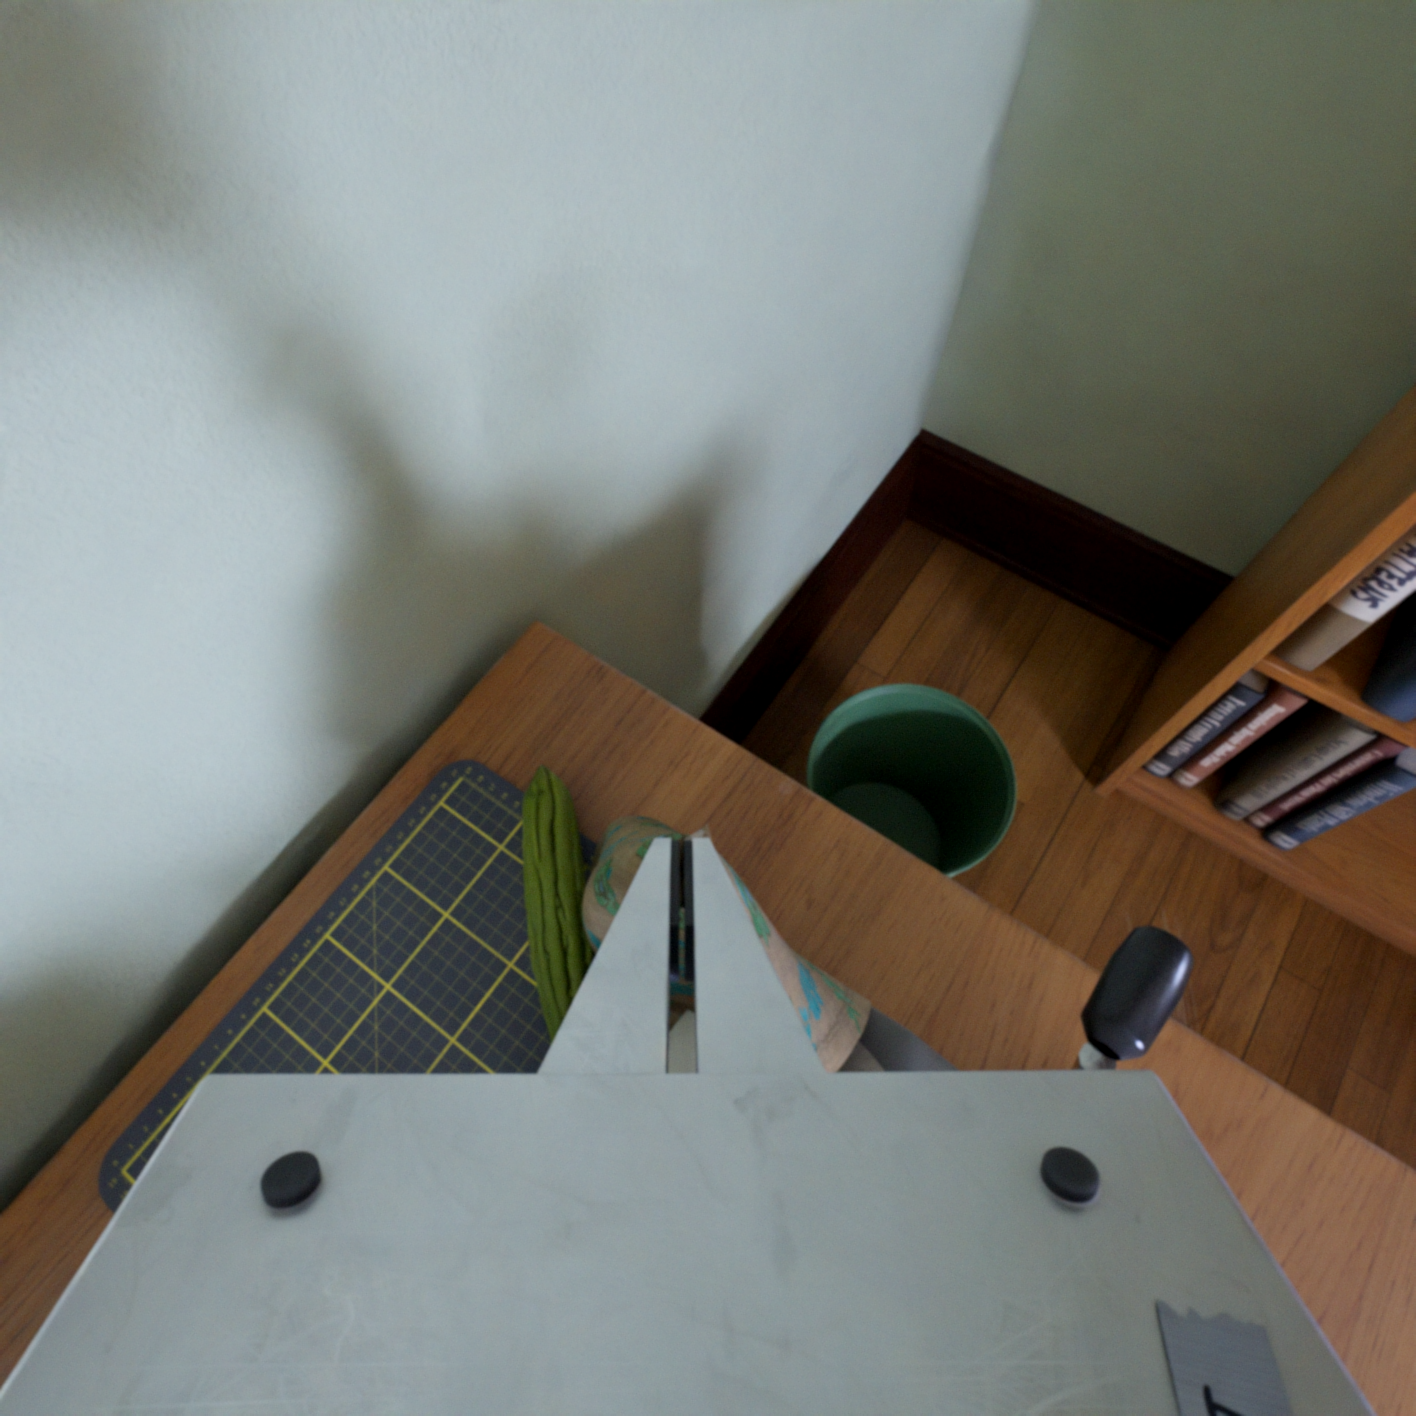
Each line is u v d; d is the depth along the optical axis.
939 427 1.398
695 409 0.712
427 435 0.465
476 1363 0.080
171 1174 0.098
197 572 0.387
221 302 0.332
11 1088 0.458
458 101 0.373
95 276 0.291
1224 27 0.816
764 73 0.548
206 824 0.478
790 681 1.438
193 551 0.380
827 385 0.943
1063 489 1.343
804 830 0.539
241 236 0.325
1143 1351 0.081
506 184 0.420
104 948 0.461
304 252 0.350
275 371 0.367
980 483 1.413
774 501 0.996
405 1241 0.091
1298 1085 1.148
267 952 0.517
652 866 0.195
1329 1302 0.425
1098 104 0.922
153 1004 0.521
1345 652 0.948
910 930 0.510
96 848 0.421
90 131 0.270
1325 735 1.005
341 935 0.517
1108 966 0.307
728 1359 0.080
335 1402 0.077
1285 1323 0.083
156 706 0.407
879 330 0.992
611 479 0.656
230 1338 0.082
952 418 1.368
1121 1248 0.090
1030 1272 0.088
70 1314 0.084
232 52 0.291
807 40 0.569
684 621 0.953
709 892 0.185
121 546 0.350
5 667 0.336
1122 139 0.934
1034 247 1.081
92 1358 0.081
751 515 0.956
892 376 1.130
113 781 0.409
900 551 1.544
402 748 0.607
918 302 1.060
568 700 0.584
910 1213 0.094
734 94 0.534
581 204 0.471
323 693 0.504
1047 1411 0.077
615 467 0.652
